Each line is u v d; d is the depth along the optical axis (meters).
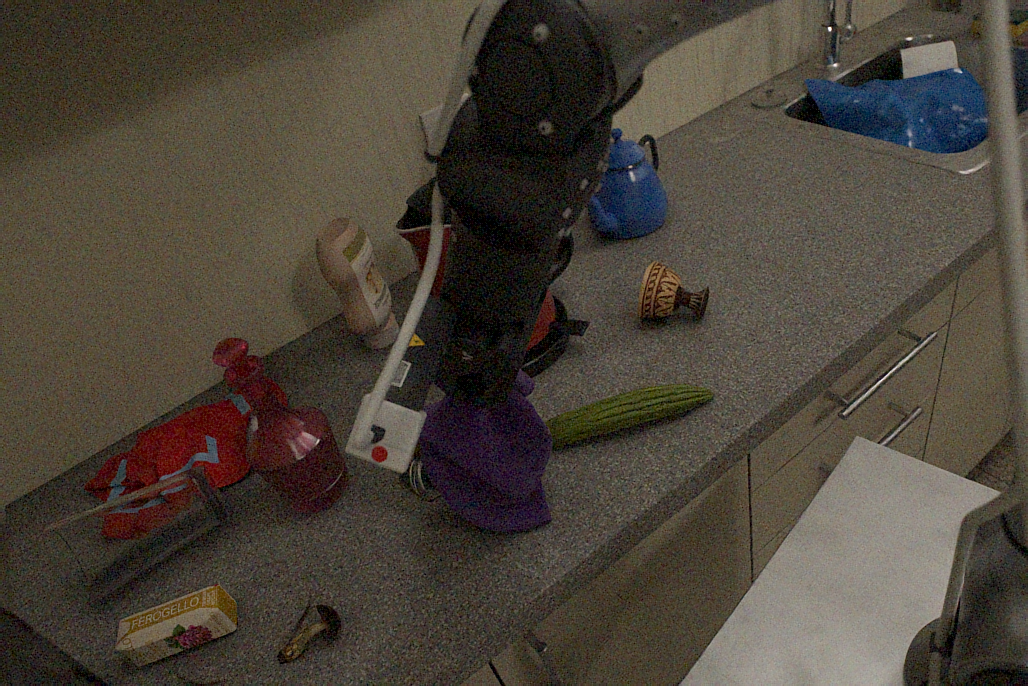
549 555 0.658
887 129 1.220
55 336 0.845
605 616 0.799
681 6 0.253
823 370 0.766
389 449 0.399
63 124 0.757
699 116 1.323
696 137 1.257
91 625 0.708
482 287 0.417
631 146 0.993
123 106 0.784
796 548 0.576
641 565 0.796
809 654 0.508
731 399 0.757
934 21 1.455
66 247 0.811
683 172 1.167
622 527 0.664
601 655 0.836
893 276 0.852
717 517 0.854
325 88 0.910
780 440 0.865
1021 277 0.180
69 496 0.876
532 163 0.319
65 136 0.763
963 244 0.869
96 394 0.903
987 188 0.950
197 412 0.926
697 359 0.817
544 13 0.266
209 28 0.801
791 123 1.217
